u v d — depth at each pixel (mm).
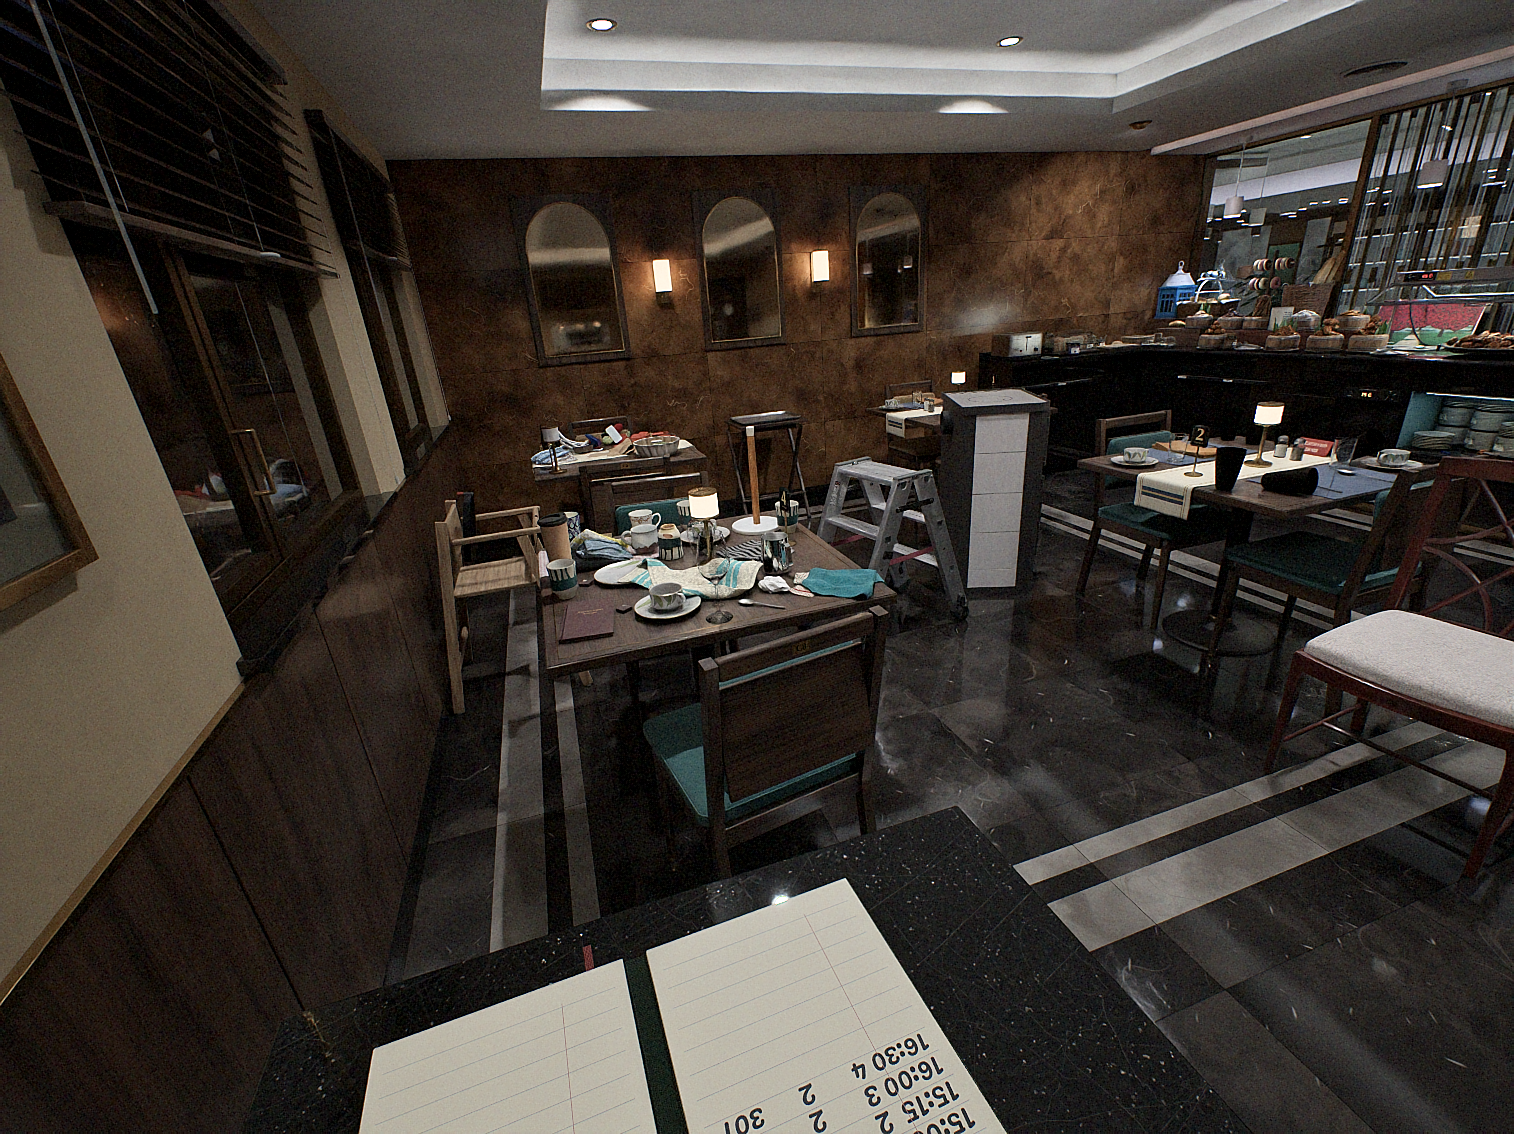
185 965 871
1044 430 3133
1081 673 2674
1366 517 4070
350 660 1688
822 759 1415
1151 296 5749
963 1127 421
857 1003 501
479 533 4655
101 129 1212
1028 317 5440
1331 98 4088
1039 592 3411
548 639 1623
